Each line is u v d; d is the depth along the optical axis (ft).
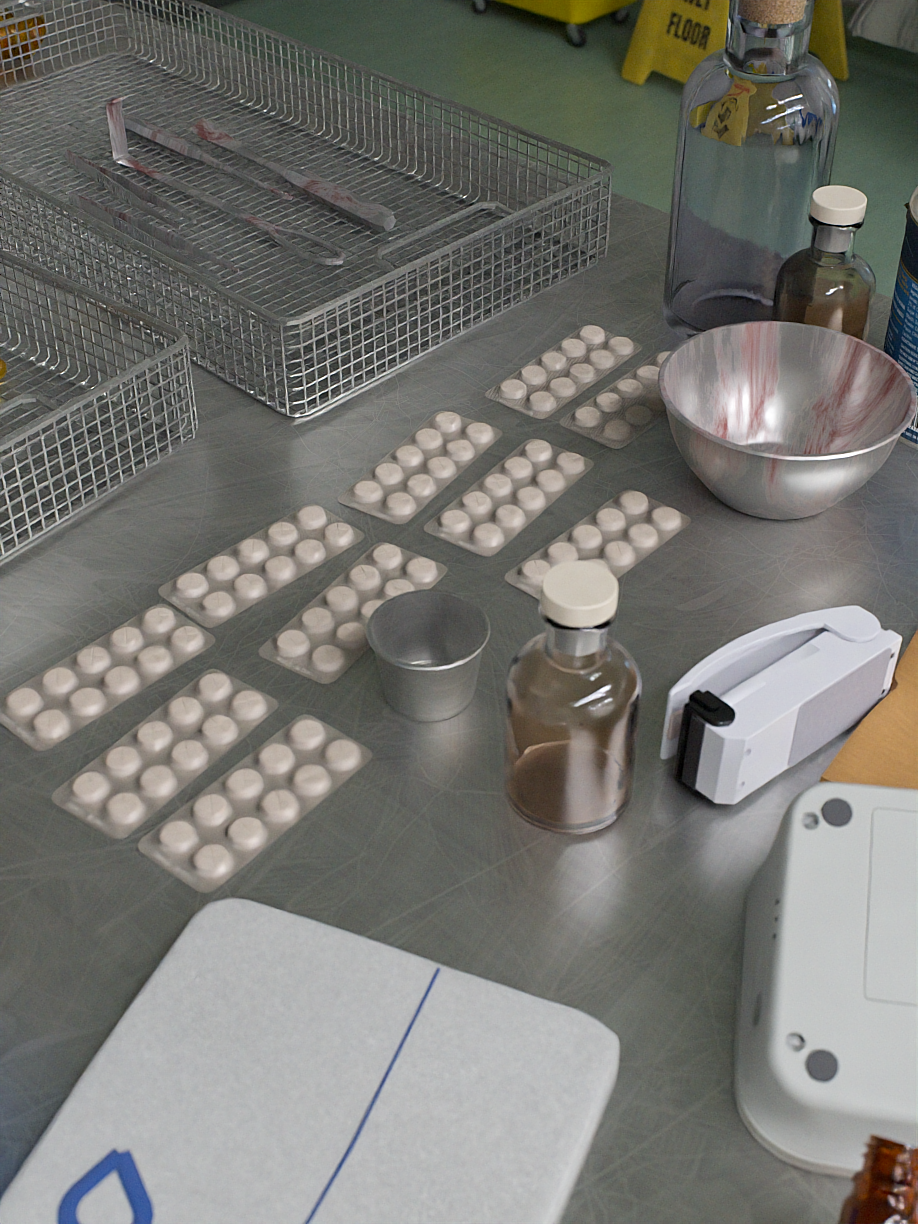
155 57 3.940
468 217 3.294
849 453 2.347
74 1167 1.631
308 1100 1.688
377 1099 1.688
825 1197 1.649
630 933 1.909
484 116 3.228
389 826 2.040
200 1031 1.756
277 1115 1.675
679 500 2.566
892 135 10.303
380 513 2.542
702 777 2.045
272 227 3.231
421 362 2.886
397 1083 1.703
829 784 1.775
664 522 2.502
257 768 2.117
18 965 1.876
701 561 2.447
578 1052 1.734
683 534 2.499
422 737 2.161
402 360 2.873
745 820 2.045
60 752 2.142
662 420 2.741
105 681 2.237
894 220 9.402
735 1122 1.716
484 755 2.135
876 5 10.624
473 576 2.422
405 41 11.551
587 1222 1.629
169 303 3.027
